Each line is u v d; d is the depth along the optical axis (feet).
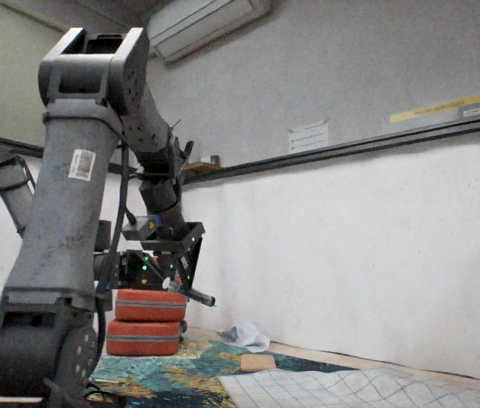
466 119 2.948
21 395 0.967
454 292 2.979
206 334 4.311
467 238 2.951
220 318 4.568
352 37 5.568
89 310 1.131
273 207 4.206
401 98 4.964
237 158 6.761
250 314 4.258
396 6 5.185
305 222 3.933
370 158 3.568
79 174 1.140
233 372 2.805
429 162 3.227
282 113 6.231
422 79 4.821
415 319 3.094
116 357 3.176
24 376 0.937
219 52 7.479
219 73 7.393
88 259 1.129
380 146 3.374
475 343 2.828
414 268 3.169
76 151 1.167
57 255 1.050
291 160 3.980
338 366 3.034
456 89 4.541
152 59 9.046
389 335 3.253
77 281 1.047
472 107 4.207
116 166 4.539
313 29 6.053
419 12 4.965
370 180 3.544
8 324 0.998
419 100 4.809
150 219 2.101
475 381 2.715
